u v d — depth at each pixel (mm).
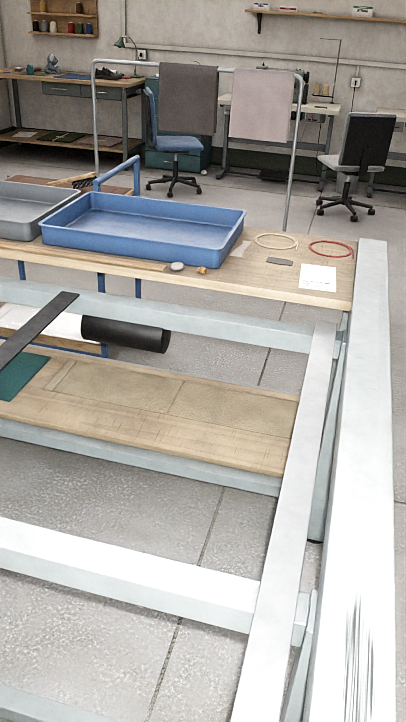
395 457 2421
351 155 4755
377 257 1901
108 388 2335
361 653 728
